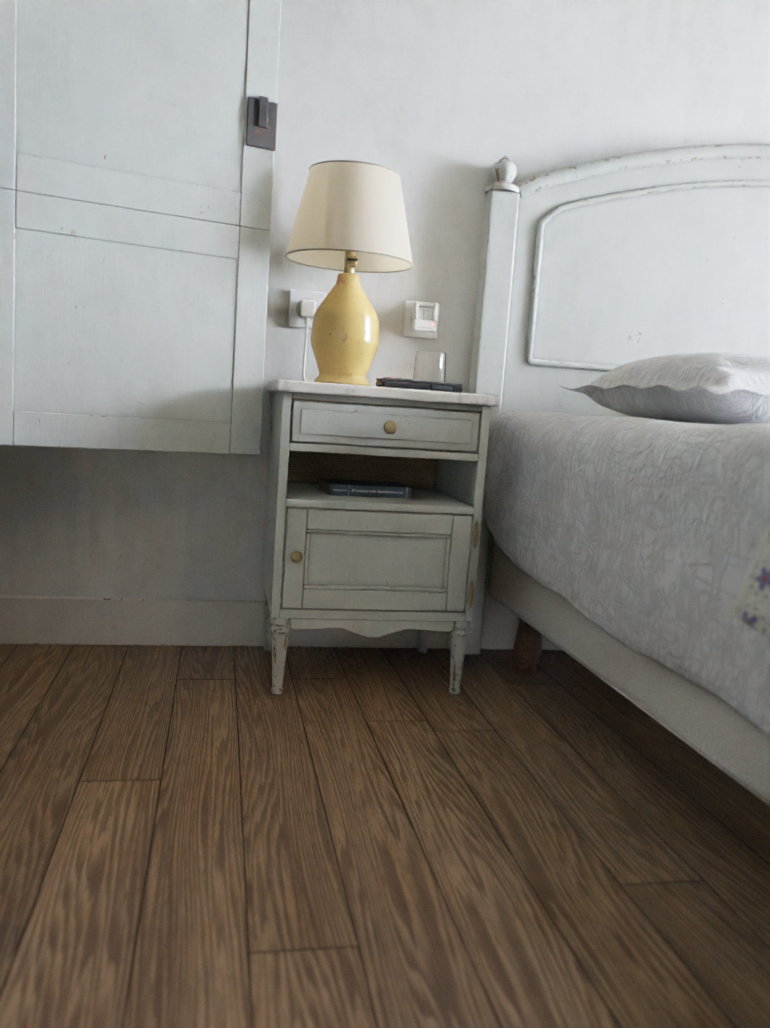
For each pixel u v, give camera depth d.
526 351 2.017
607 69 2.015
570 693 1.849
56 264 1.574
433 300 2.011
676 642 1.180
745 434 1.090
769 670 1.001
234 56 1.655
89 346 1.618
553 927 1.002
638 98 2.038
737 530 1.051
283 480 1.653
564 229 1.996
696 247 2.065
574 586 1.508
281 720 1.580
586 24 1.991
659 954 0.967
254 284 1.731
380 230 1.691
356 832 1.189
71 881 1.028
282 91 1.884
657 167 2.019
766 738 1.015
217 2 1.628
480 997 0.875
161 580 1.979
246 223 1.707
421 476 2.039
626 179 2.008
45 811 1.190
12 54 1.496
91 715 1.543
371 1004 0.854
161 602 1.974
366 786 1.333
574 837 1.219
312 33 1.879
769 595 0.852
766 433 1.058
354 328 1.752
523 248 1.984
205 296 1.696
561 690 1.865
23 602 1.915
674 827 1.271
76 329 1.604
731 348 2.119
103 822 1.170
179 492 1.959
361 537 1.706
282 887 1.044
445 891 1.060
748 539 1.032
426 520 1.717
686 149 2.019
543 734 1.601
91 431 1.639
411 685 1.828
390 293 1.989
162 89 1.609
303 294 1.942
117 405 1.655
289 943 0.939
